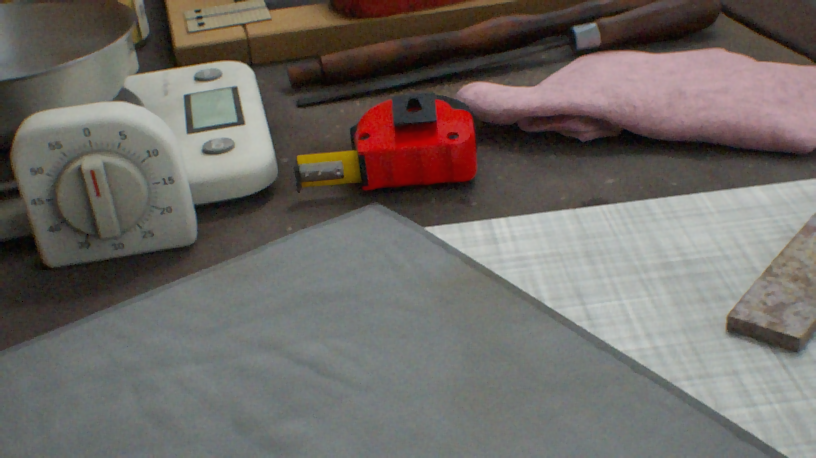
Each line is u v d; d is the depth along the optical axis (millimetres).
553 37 726
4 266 523
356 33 732
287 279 481
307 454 376
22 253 533
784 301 418
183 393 417
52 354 449
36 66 628
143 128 487
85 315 477
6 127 533
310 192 560
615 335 422
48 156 485
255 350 437
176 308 472
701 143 566
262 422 396
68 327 467
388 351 425
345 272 480
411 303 453
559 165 559
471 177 546
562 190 535
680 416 375
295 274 483
